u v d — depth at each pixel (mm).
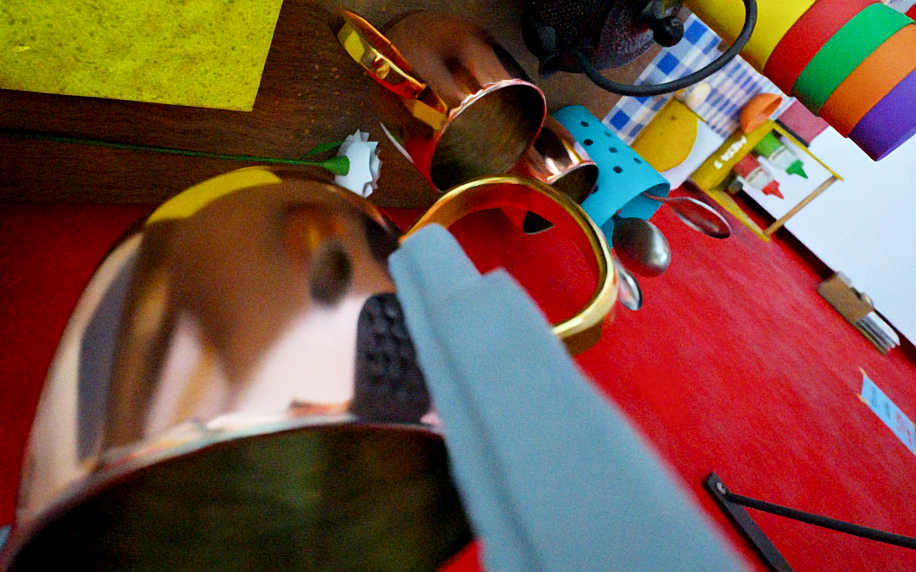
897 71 294
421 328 59
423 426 68
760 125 1208
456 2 303
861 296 1398
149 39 193
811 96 340
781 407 629
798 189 1628
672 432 441
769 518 430
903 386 1176
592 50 311
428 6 294
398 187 423
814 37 323
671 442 429
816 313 1184
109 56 190
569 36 304
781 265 1377
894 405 985
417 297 65
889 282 1486
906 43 294
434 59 248
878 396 952
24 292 220
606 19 287
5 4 159
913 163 1424
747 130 1166
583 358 445
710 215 447
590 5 285
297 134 315
